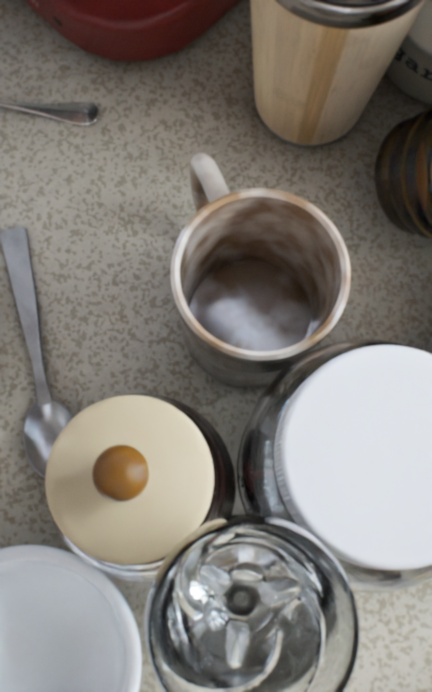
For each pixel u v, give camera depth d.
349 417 0.311
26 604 0.420
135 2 0.457
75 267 0.470
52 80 0.496
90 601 0.414
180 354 0.459
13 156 0.485
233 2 0.490
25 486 0.443
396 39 0.377
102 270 0.470
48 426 0.448
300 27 0.358
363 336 0.461
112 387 0.455
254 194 0.377
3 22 0.505
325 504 0.304
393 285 0.468
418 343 0.460
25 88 0.495
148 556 0.298
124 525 0.297
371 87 0.427
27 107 0.488
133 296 0.466
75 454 0.304
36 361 0.452
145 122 0.490
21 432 0.449
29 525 0.439
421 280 0.468
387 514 0.303
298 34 0.365
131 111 0.491
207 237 0.404
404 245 0.473
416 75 0.468
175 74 0.497
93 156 0.485
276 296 0.460
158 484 0.299
